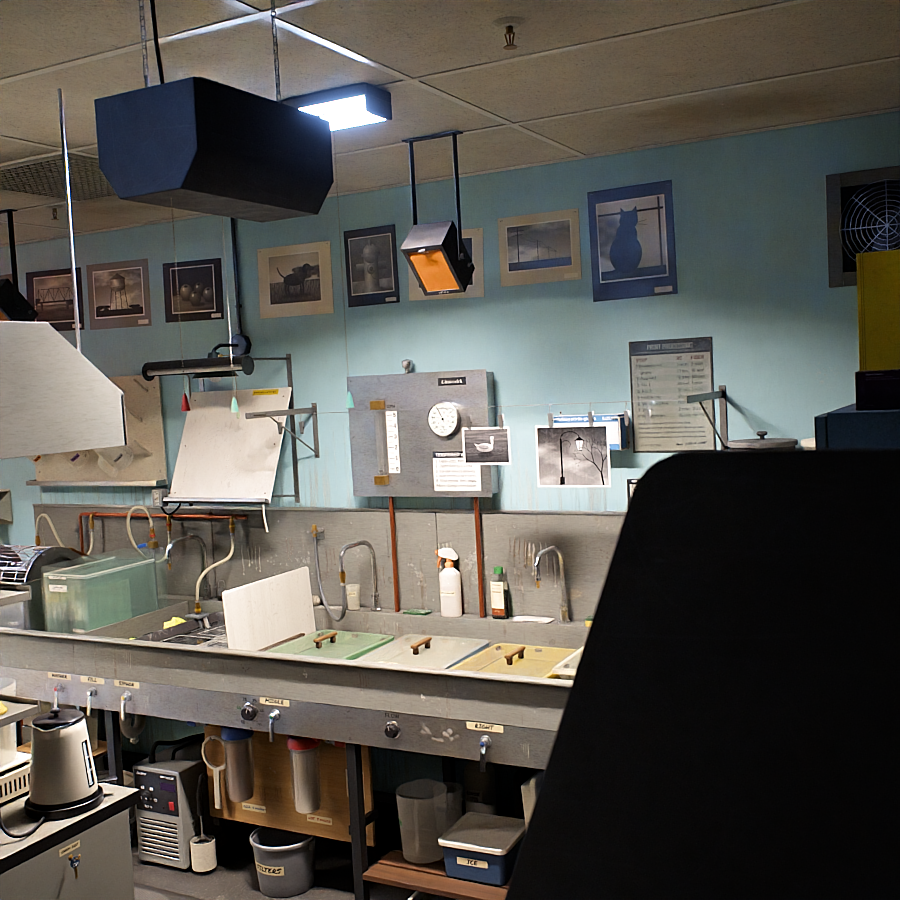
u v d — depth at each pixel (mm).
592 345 3854
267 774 3986
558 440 3492
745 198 3562
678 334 3704
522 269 3956
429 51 2483
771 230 3531
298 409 4344
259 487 4352
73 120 2933
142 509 4928
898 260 2015
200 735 4437
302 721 3683
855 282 3411
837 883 786
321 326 4397
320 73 2613
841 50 2652
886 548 752
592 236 3819
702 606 817
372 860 4127
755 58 2682
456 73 2675
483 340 4056
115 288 4909
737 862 820
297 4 2120
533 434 3990
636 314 3768
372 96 2723
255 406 4503
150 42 2302
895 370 1850
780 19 2385
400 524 4282
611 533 3866
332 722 3624
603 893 875
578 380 3890
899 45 2635
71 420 2497
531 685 3260
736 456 796
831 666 776
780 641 792
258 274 4520
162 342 4805
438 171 3933
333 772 3842
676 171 3662
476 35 2384
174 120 1651
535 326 3952
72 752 2535
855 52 2676
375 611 4305
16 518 5346
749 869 816
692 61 2679
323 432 4434
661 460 823
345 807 3830
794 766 794
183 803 4088
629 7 2253
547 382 3947
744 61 2704
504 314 4007
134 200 1737
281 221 4448
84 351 5035
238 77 2610
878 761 766
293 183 1868
